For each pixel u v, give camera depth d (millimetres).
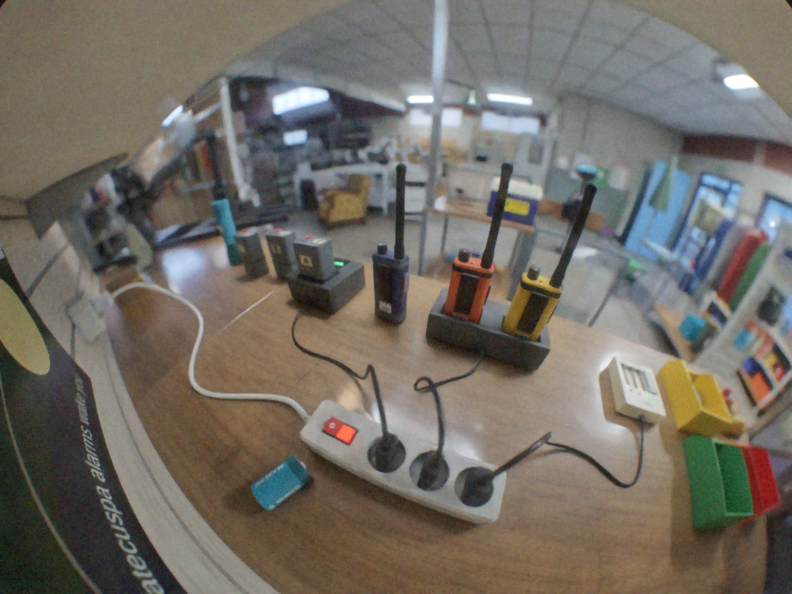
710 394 207
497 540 164
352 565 150
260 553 145
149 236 832
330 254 408
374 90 5409
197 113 1747
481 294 315
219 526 156
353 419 234
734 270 697
